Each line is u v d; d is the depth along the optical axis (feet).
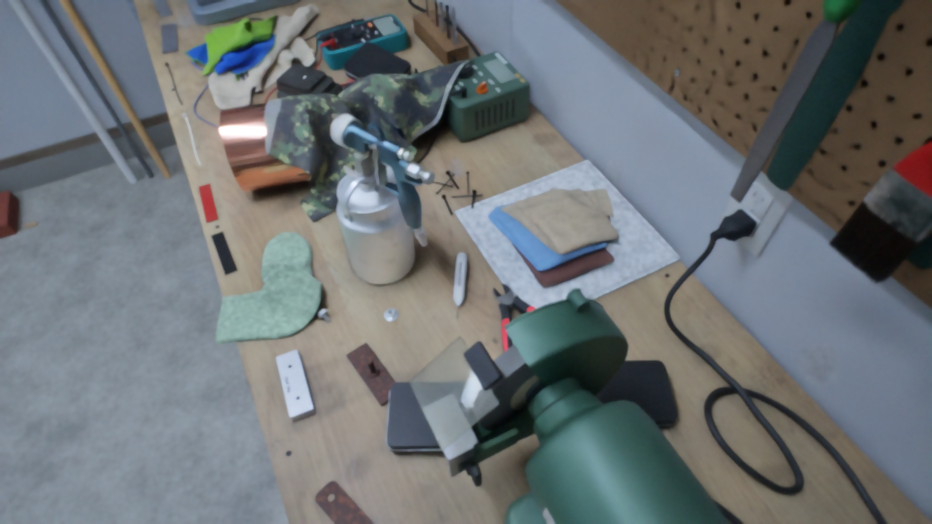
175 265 6.642
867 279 1.955
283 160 2.842
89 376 5.804
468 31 4.139
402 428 2.193
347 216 2.367
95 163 7.627
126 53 6.902
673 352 2.454
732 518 2.025
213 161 3.290
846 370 2.187
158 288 6.447
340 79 3.739
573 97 3.190
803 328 2.300
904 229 1.489
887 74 1.567
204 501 5.022
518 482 2.145
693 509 1.410
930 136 1.529
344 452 2.235
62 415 5.559
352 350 2.509
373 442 2.255
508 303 2.567
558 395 1.708
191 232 6.946
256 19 4.215
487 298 2.654
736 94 2.049
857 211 1.590
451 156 3.255
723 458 2.177
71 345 6.032
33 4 6.176
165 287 6.453
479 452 1.803
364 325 2.586
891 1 1.492
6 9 6.107
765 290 2.409
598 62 2.857
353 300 2.671
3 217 6.930
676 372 2.397
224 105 3.551
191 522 4.921
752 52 1.924
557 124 3.470
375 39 3.773
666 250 2.776
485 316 2.594
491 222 2.923
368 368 2.374
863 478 2.120
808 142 1.860
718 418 2.272
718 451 2.193
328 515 2.087
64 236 6.968
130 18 6.662
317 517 2.093
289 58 3.738
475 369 1.579
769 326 2.471
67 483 5.162
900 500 2.072
